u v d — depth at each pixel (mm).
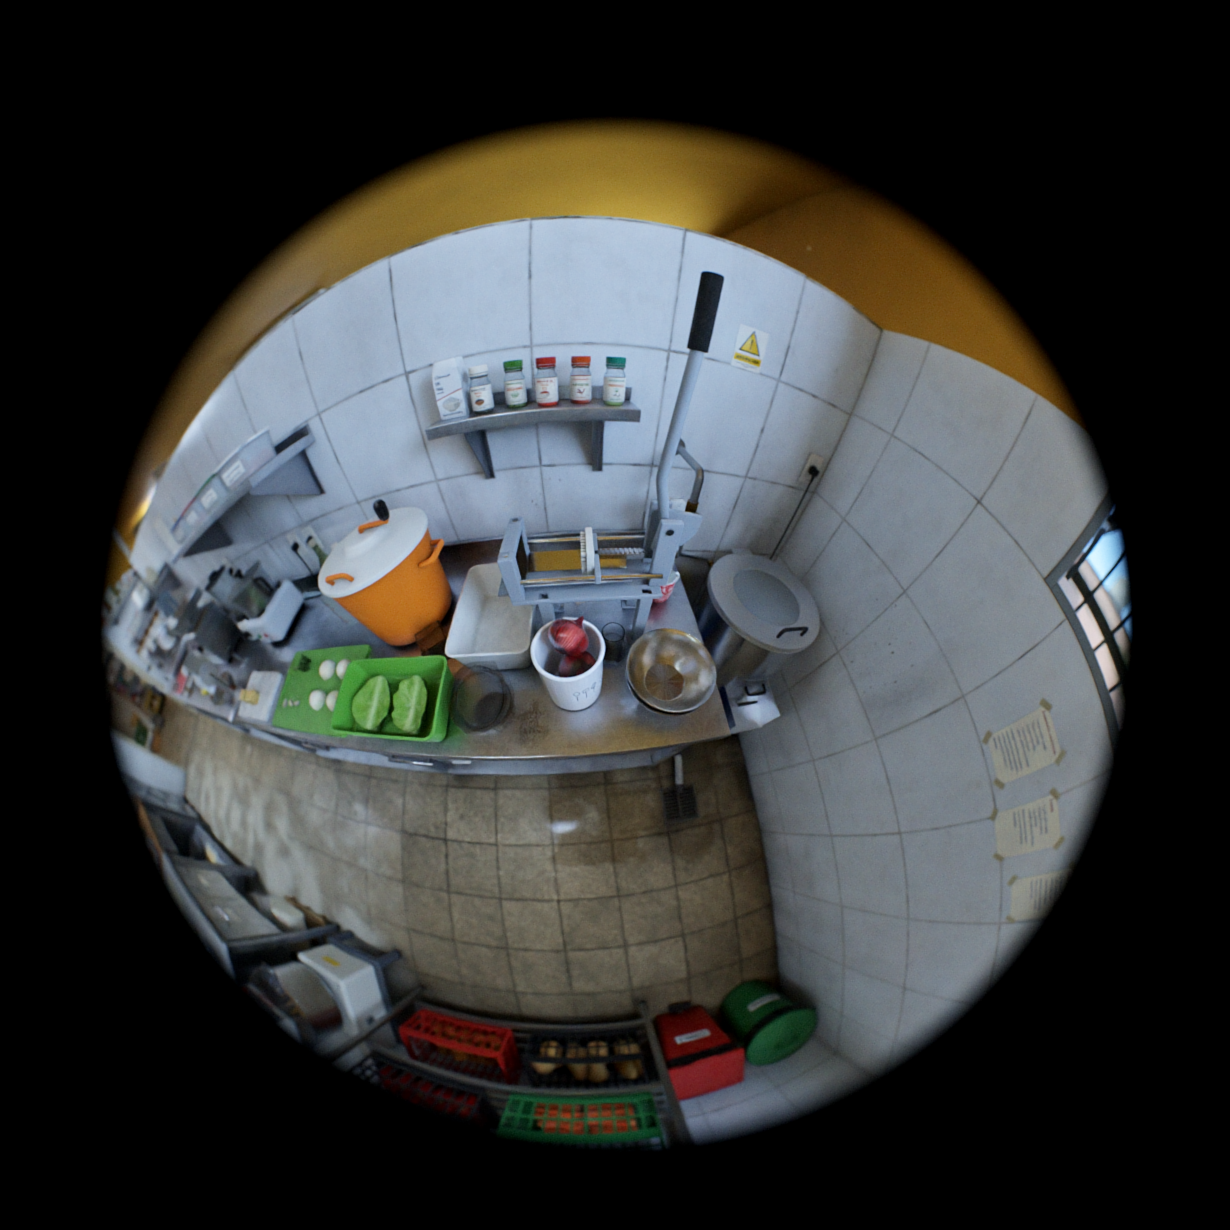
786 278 205
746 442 632
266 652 558
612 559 601
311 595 742
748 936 783
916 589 445
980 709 250
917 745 424
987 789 178
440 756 506
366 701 512
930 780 355
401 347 286
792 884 794
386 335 243
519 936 775
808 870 730
